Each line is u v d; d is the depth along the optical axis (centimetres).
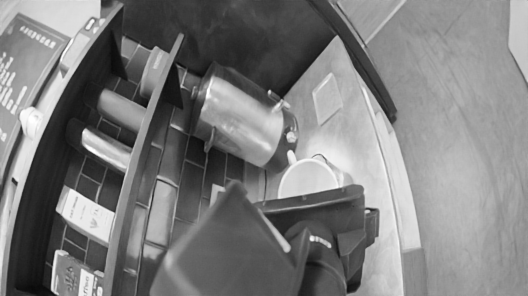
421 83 86.4
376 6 134.8
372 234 14.3
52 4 54.0
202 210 70.8
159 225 59.2
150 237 55.7
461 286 30.3
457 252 40.6
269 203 16.8
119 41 65.7
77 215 32.9
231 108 59.2
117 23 57.0
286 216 15.9
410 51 97.1
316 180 26.0
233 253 6.6
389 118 101.3
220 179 80.9
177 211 65.0
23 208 19.2
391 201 32.7
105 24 48.4
